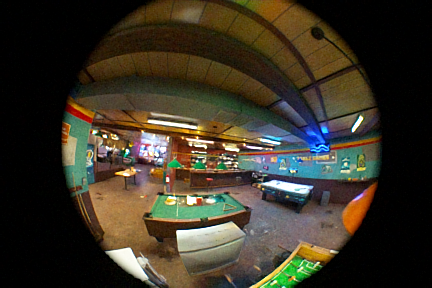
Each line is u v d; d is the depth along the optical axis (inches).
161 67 19.72
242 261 23.35
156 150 391.38
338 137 60.49
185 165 256.17
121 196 60.39
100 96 10.15
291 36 6.72
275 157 184.73
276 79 19.28
